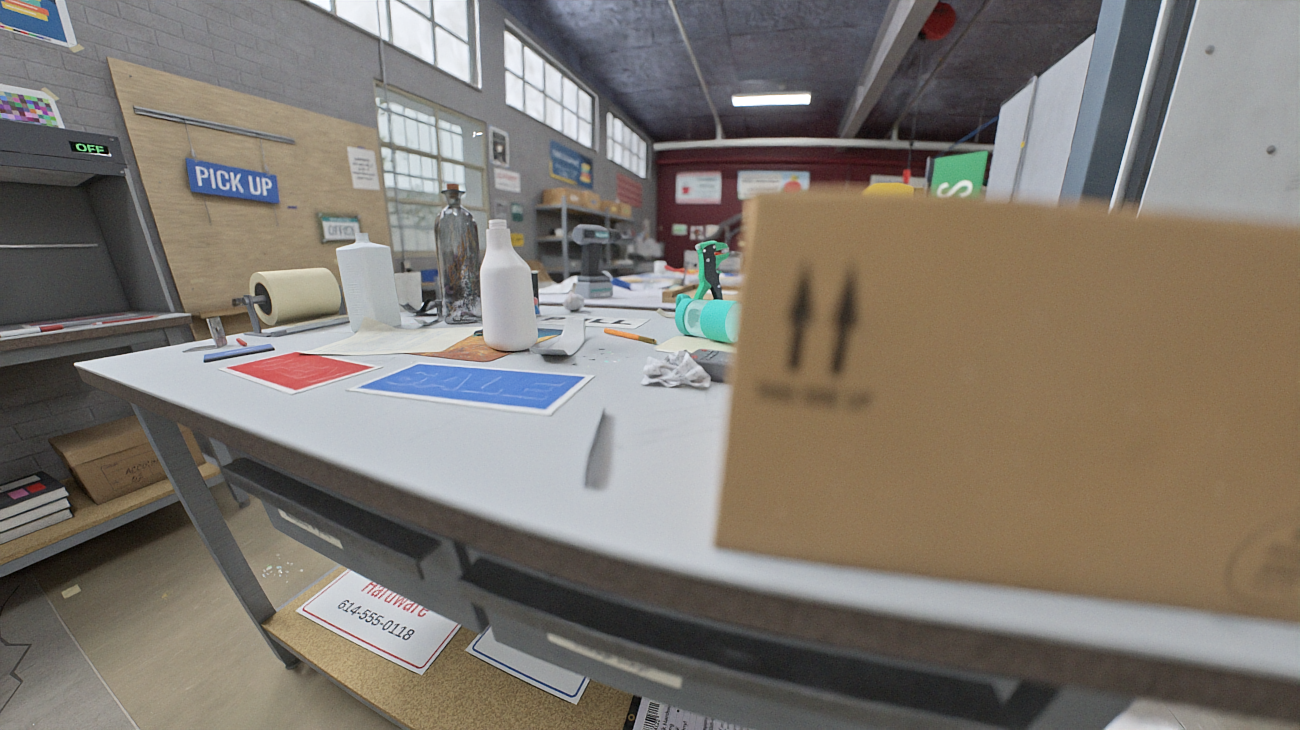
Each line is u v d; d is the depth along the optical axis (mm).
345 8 2007
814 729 248
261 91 1647
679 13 3670
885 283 126
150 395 382
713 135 7370
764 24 3758
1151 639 119
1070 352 114
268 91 1677
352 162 2171
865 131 6372
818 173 7156
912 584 158
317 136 1937
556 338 649
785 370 147
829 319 136
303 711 740
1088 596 139
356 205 2258
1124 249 99
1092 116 428
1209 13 325
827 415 148
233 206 1622
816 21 3610
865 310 131
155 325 1075
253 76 1599
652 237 8434
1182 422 109
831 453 153
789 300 138
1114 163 428
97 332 941
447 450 274
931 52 3837
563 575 208
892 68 3588
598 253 1206
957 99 4765
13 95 943
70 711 650
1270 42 313
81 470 1010
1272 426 99
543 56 3956
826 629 164
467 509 214
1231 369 99
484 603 266
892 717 183
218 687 757
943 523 149
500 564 288
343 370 459
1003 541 143
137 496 1120
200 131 1436
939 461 141
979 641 142
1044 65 3659
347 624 786
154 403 385
